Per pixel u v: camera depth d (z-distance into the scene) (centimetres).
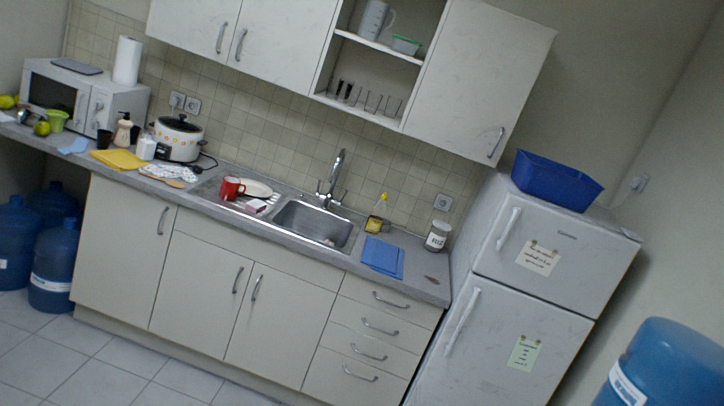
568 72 238.6
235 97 263.3
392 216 270.6
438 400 225.2
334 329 229.7
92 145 232.9
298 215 259.7
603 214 219.9
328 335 231.1
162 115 271.8
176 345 252.4
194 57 260.1
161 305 238.8
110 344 248.6
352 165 265.4
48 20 252.3
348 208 272.7
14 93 248.8
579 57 236.0
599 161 248.5
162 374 242.7
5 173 263.2
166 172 232.7
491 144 220.5
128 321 244.2
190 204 216.8
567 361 211.0
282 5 215.5
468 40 209.4
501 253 201.1
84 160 217.6
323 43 217.8
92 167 218.1
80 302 244.8
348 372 230.5
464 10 206.3
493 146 220.7
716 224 170.3
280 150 268.4
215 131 270.3
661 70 232.9
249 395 249.7
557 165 222.6
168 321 241.0
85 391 219.1
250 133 267.9
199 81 263.5
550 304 205.5
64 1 257.9
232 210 220.7
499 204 202.3
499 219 197.2
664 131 227.7
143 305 240.2
